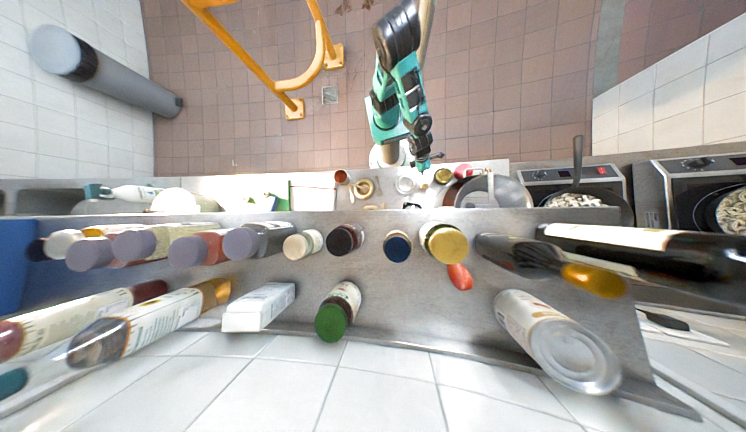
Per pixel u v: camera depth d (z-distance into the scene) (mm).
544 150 1704
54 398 431
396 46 475
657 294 841
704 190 830
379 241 519
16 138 1829
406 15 456
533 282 450
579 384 338
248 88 2306
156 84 2301
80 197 1673
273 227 468
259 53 2290
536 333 349
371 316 514
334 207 1087
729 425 385
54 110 1973
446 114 1865
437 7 1931
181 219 644
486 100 1805
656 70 1363
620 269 304
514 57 1783
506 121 1766
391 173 1040
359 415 324
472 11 1870
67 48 1826
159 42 2531
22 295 719
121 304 551
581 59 1698
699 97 1213
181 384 409
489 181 666
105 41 2282
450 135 1848
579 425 339
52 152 1942
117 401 399
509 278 458
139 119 2418
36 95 1917
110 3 2366
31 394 431
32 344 461
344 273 534
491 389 374
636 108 1423
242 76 2323
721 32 1188
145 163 2428
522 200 668
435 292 486
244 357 458
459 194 698
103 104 2202
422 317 490
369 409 332
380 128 1056
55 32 1840
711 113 1177
